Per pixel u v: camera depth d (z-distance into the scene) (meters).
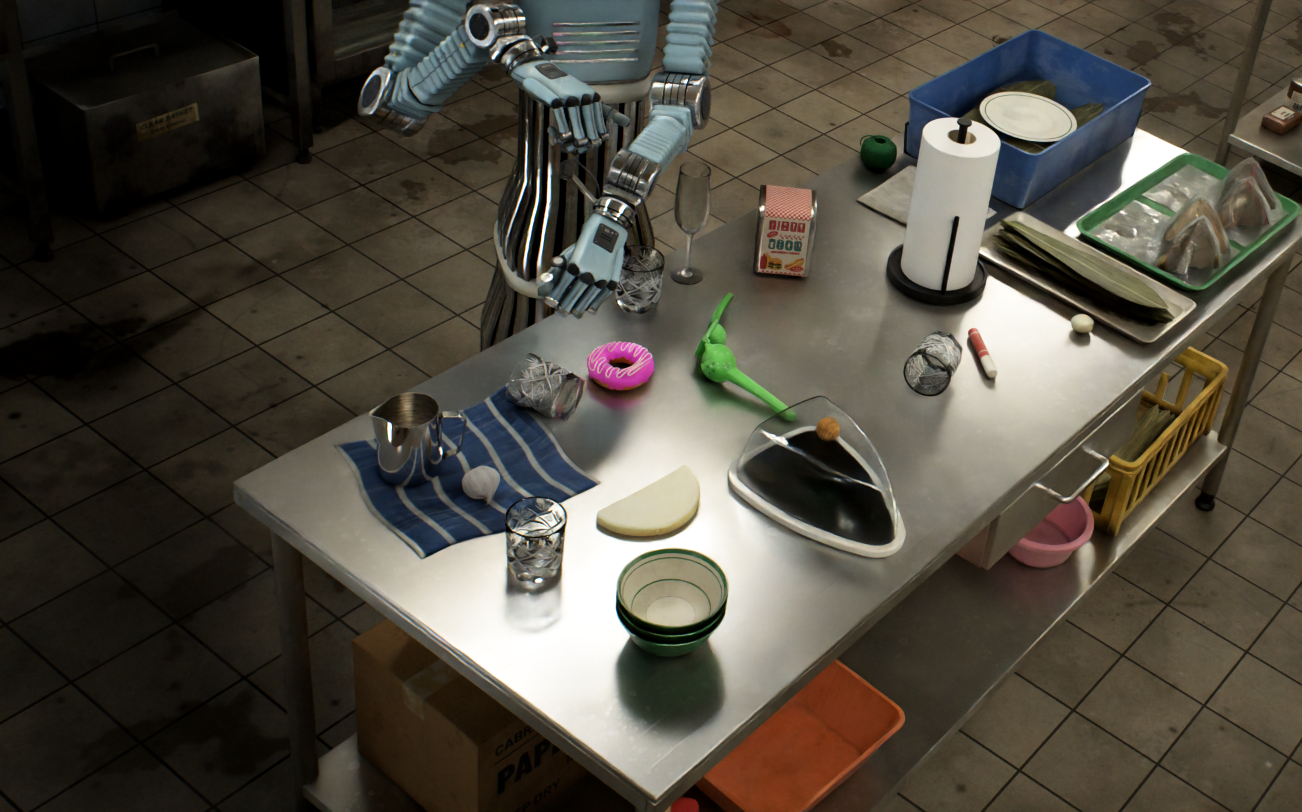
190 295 3.843
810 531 2.378
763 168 4.794
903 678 3.019
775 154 4.873
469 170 4.497
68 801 2.722
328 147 4.460
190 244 4.000
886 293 2.937
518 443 2.435
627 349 2.618
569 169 2.506
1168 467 3.621
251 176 4.282
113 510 3.258
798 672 2.174
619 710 2.068
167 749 2.837
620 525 2.316
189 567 3.176
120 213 4.028
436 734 2.480
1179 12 6.318
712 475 2.458
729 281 2.877
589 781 2.708
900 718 2.798
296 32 4.162
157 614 3.070
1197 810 3.148
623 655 2.142
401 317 3.921
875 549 2.372
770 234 2.865
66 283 3.796
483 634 2.127
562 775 2.650
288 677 2.471
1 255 3.834
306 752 2.565
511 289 3.079
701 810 2.702
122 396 3.526
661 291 2.816
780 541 2.370
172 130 4.038
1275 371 4.425
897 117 5.202
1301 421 4.258
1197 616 3.587
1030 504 2.673
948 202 2.847
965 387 2.753
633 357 2.611
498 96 4.850
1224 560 3.756
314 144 4.460
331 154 4.435
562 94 2.449
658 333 2.718
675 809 2.418
